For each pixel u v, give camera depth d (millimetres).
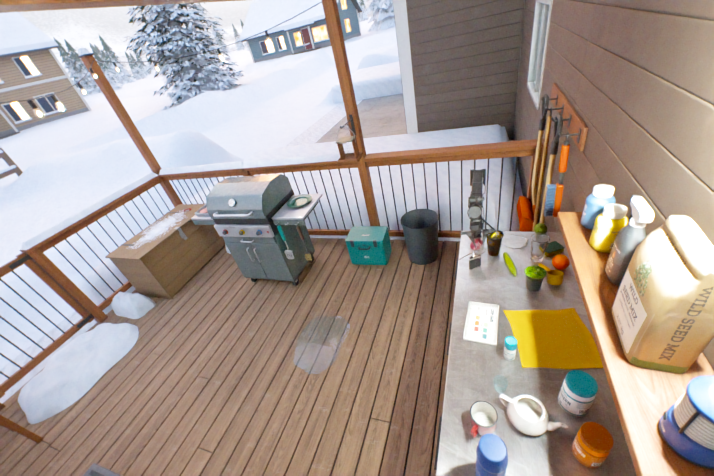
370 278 3214
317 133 8262
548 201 1852
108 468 2183
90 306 3439
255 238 2999
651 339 657
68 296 3272
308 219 3836
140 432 2354
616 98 1222
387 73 10412
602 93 1371
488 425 1113
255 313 3146
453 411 1176
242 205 2812
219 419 2307
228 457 2077
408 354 2419
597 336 797
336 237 3992
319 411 2201
